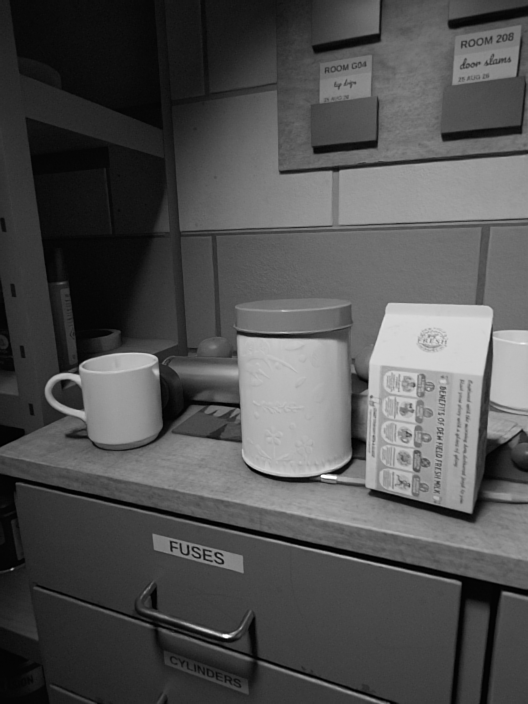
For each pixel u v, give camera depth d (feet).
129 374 1.430
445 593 1.037
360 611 1.131
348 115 2.186
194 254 2.737
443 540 1.011
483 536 1.021
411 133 2.146
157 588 1.375
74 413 1.507
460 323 1.100
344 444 1.305
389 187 2.258
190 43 2.457
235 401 1.794
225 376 1.768
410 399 1.081
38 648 2.244
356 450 1.433
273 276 2.584
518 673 1.017
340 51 2.177
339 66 2.188
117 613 1.481
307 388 1.204
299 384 1.199
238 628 1.196
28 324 1.763
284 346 1.183
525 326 2.179
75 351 2.233
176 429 1.631
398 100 2.135
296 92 2.291
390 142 2.187
